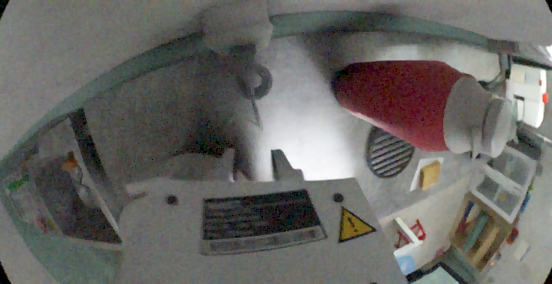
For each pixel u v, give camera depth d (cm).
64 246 80.4
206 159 36.6
